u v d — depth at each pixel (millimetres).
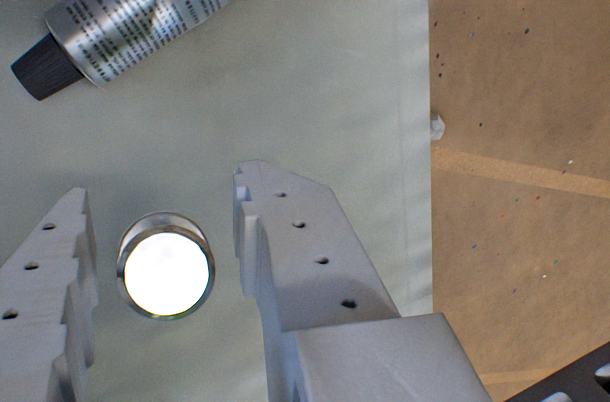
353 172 242
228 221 230
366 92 223
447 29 1338
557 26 1467
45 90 158
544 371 2455
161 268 74
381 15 208
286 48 200
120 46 155
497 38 1411
